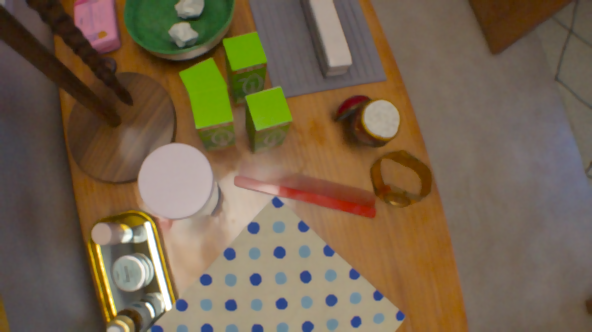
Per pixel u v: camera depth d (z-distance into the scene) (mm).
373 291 429
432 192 447
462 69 1267
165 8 447
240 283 428
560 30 1290
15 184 313
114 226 376
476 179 1224
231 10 398
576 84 1265
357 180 447
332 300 427
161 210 291
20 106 348
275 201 439
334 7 423
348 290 428
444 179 1222
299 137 451
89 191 441
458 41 1279
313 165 448
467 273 1191
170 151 295
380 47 465
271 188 440
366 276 436
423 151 452
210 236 438
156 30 445
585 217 1218
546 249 1203
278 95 343
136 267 411
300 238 438
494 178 1226
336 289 428
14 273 277
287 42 459
